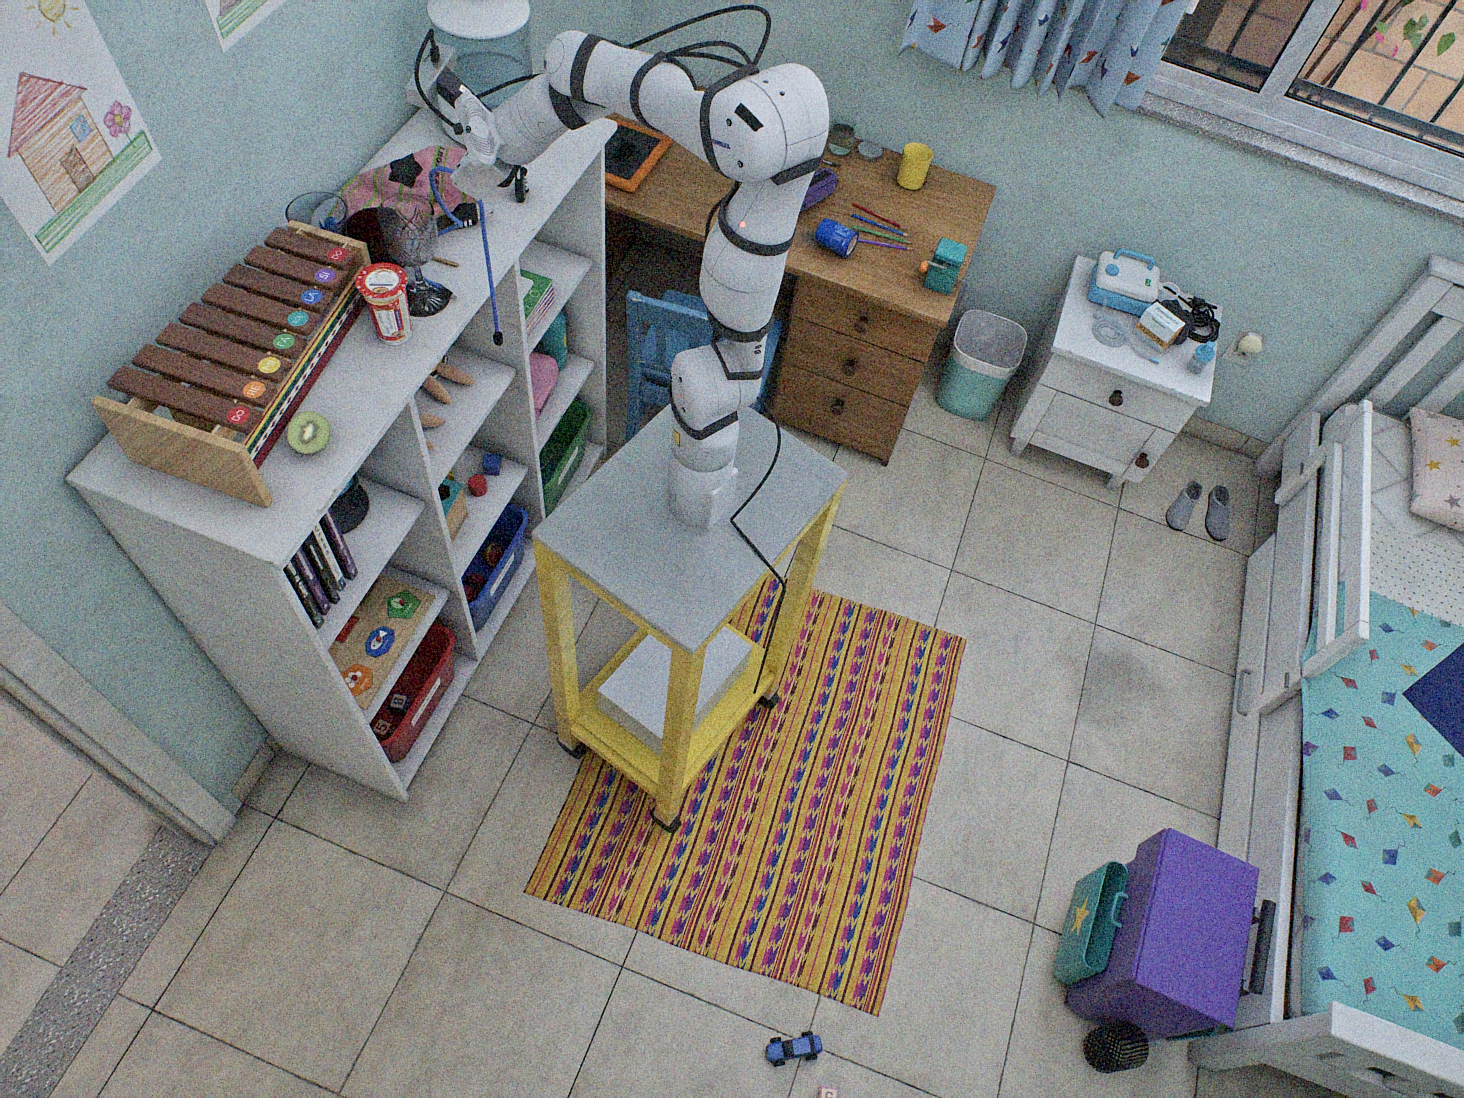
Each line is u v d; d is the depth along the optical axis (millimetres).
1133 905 1936
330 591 1597
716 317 1171
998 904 2227
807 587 1915
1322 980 1813
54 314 1220
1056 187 2566
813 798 2299
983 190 2576
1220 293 2642
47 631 1400
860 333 2396
